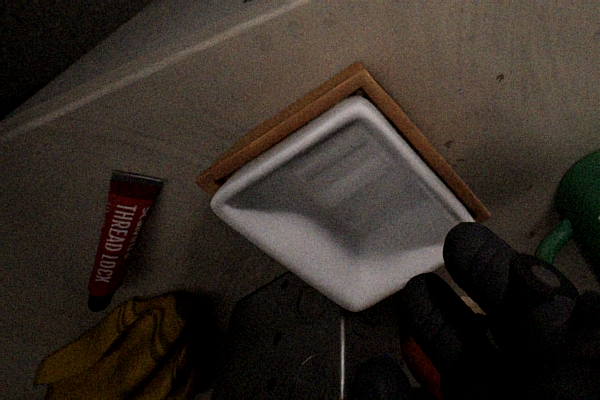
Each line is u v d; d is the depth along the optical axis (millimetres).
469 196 206
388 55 208
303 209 201
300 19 194
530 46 220
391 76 214
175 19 374
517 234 277
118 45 378
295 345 212
